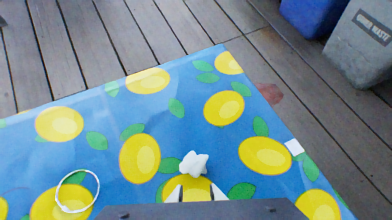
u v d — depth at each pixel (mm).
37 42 1533
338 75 1439
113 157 383
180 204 144
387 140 1232
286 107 1317
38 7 1683
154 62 1460
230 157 386
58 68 1419
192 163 360
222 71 476
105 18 1644
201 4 1741
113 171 372
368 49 1233
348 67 1374
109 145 393
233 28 1624
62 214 340
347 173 1141
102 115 420
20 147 388
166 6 1722
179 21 1648
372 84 1340
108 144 394
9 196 351
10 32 1557
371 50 1222
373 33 1183
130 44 1529
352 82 1388
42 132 402
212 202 145
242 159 385
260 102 440
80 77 1390
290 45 1561
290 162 384
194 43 1548
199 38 1571
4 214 340
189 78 465
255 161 384
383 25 1135
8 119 412
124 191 357
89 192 355
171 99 440
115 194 355
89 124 411
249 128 413
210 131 409
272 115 427
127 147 392
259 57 1496
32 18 1627
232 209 134
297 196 359
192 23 1641
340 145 1214
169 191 358
